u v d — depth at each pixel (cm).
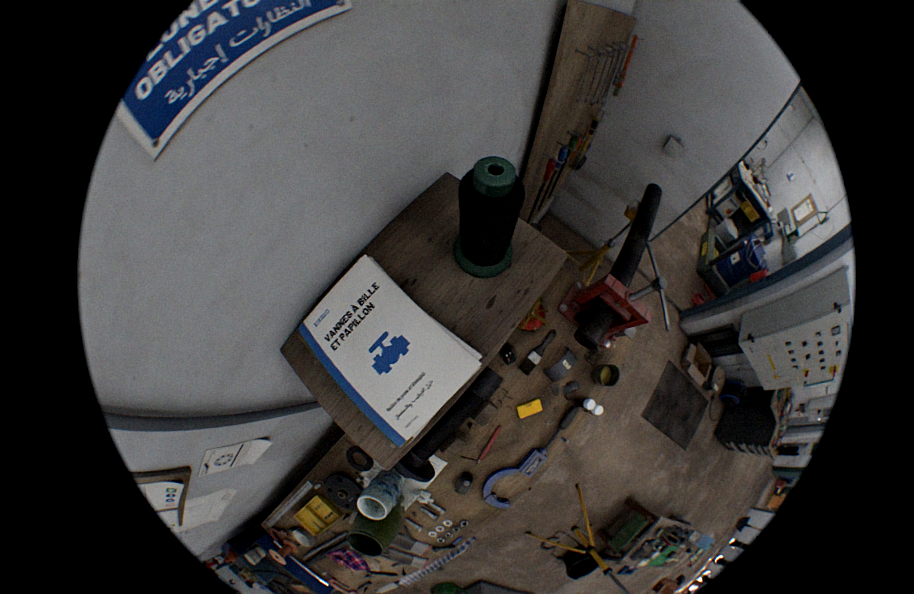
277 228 19.1
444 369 27.1
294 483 82.1
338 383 26.2
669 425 132.7
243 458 29.4
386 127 22.6
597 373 70.2
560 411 70.4
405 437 24.3
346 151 20.7
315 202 21.7
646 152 93.4
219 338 17.4
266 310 23.3
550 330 79.6
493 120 38.4
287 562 30.8
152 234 6.4
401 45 15.3
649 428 134.6
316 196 21.3
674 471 114.9
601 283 60.6
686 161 77.4
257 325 22.8
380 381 26.5
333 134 18.0
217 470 20.1
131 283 5.0
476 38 20.3
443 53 19.5
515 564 95.8
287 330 28.9
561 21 26.0
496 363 76.3
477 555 101.8
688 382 143.8
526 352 77.3
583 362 75.7
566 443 66.4
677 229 194.7
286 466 57.4
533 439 67.5
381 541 32.5
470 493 60.8
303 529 46.4
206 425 15.0
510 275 33.0
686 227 196.3
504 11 18.3
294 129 14.2
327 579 33.8
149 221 5.8
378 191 29.1
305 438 59.5
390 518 42.3
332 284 32.5
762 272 95.2
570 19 22.5
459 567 95.7
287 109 12.3
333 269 31.1
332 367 26.8
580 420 68.9
